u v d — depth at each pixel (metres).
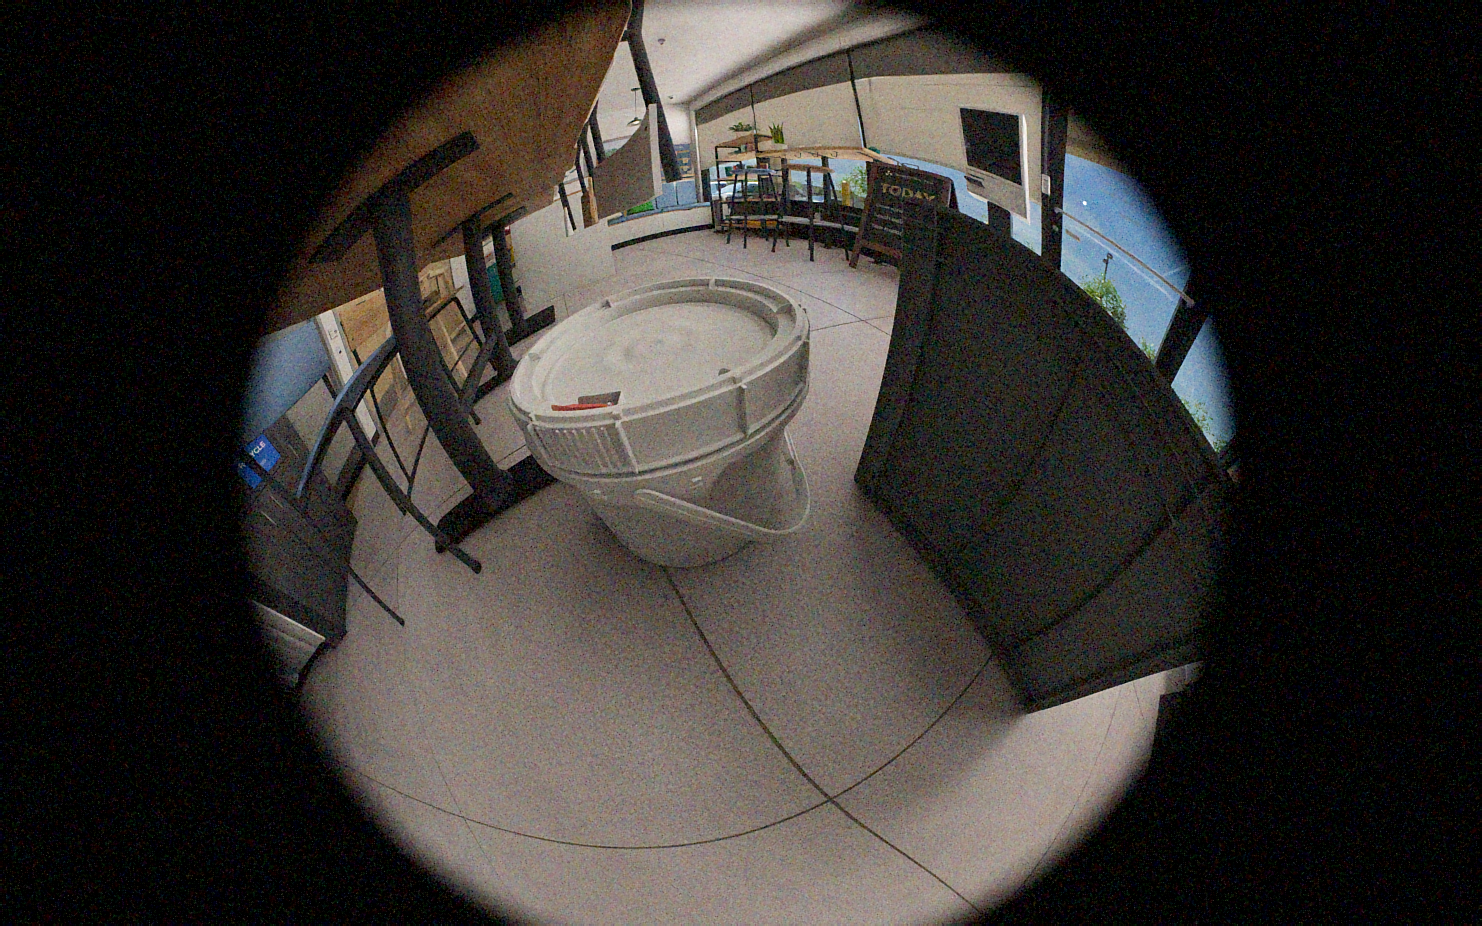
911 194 0.761
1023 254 0.080
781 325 0.263
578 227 1.169
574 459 0.208
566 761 0.210
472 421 0.689
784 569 0.396
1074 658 0.094
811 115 0.726
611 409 0.181
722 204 2.313
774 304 0.300
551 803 0.132
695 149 2.044
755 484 0.324
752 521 0.381
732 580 0.391
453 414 0.318
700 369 0.258
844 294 1.028
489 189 0.174
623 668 0.319
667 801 0.190
